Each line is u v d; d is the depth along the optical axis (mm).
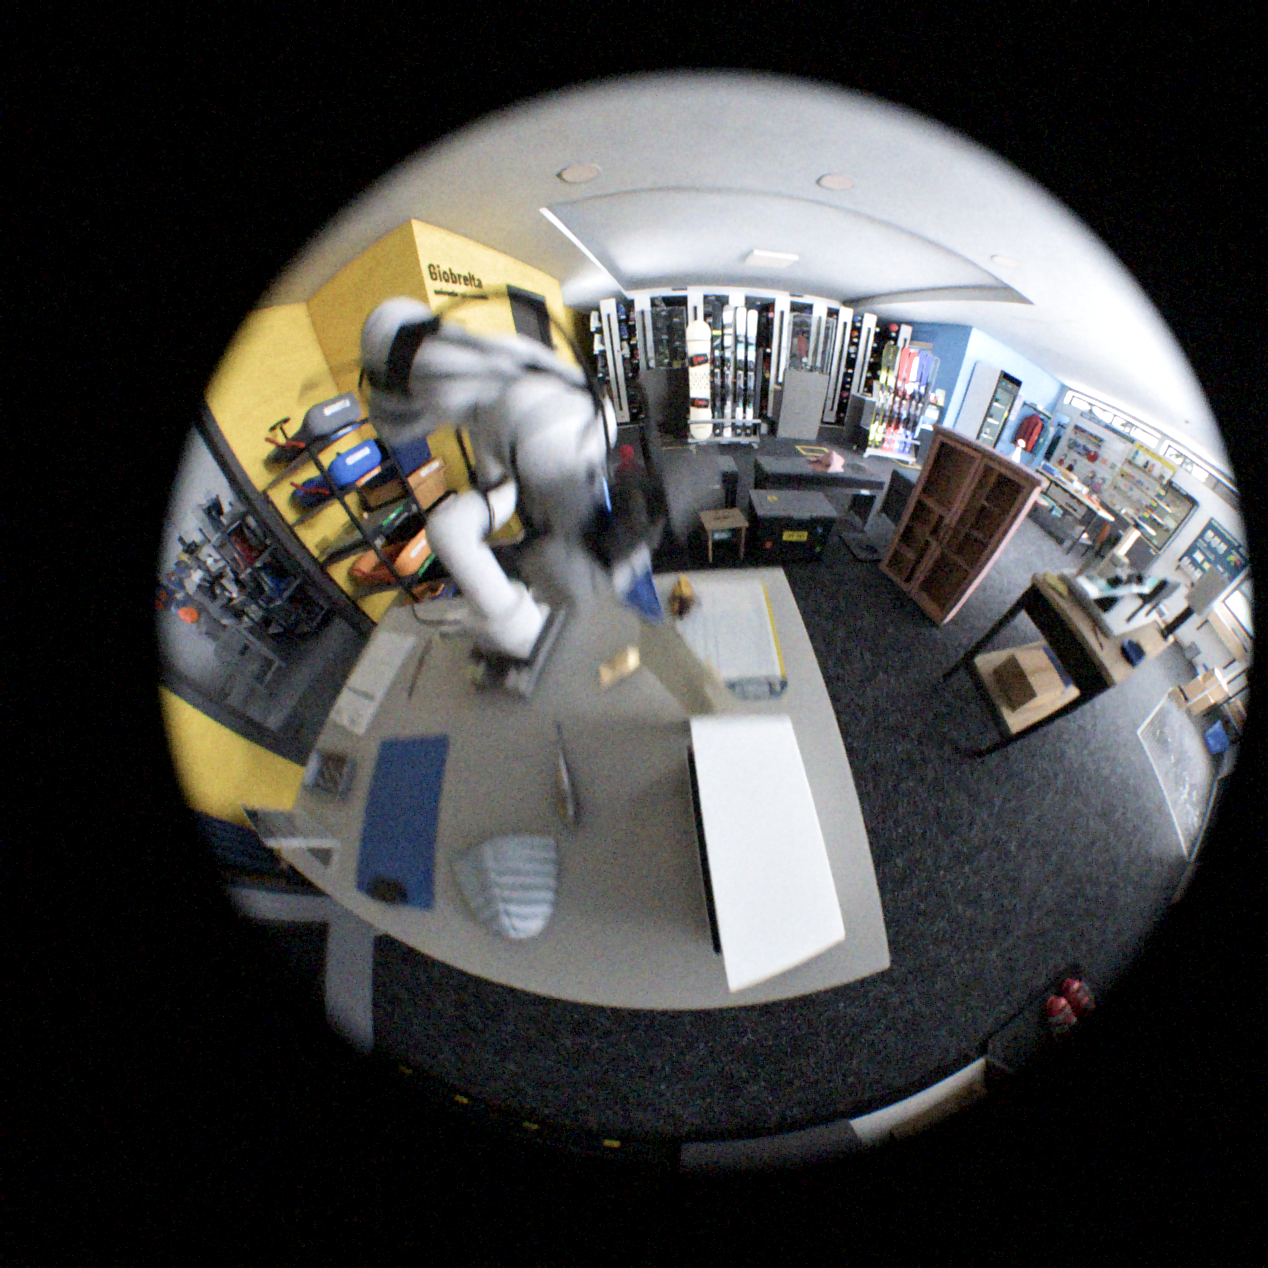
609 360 3805
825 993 494
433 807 330
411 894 227
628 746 432
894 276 1823
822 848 257
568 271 1815
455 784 365
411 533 1478
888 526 2259
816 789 380
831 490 1869
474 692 485
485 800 356
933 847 775
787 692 489
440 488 1523
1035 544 2326
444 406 136
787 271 2475
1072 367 1422
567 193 599
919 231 728
